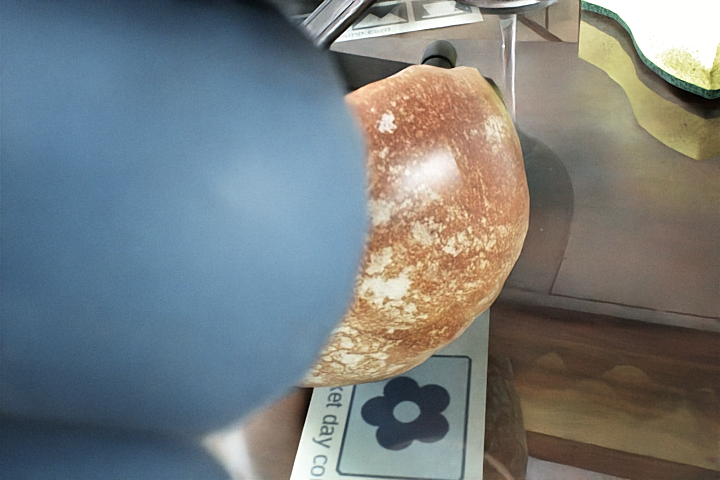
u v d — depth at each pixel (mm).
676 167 273
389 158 138
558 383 206
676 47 280
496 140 151
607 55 347
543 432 194
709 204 254
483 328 224
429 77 147
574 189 272
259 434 208
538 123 311
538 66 349
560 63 348
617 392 200
